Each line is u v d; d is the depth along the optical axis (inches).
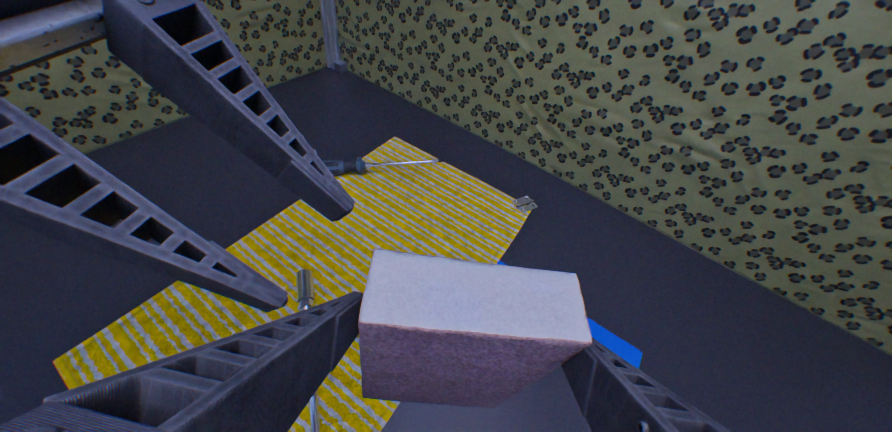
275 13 28.73
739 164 19.09
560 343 3.71
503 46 24.16
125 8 3.28
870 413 16.57
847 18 13.55
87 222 2.63
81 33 3.37
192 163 23.32
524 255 21.36
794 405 16.44
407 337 3.64
